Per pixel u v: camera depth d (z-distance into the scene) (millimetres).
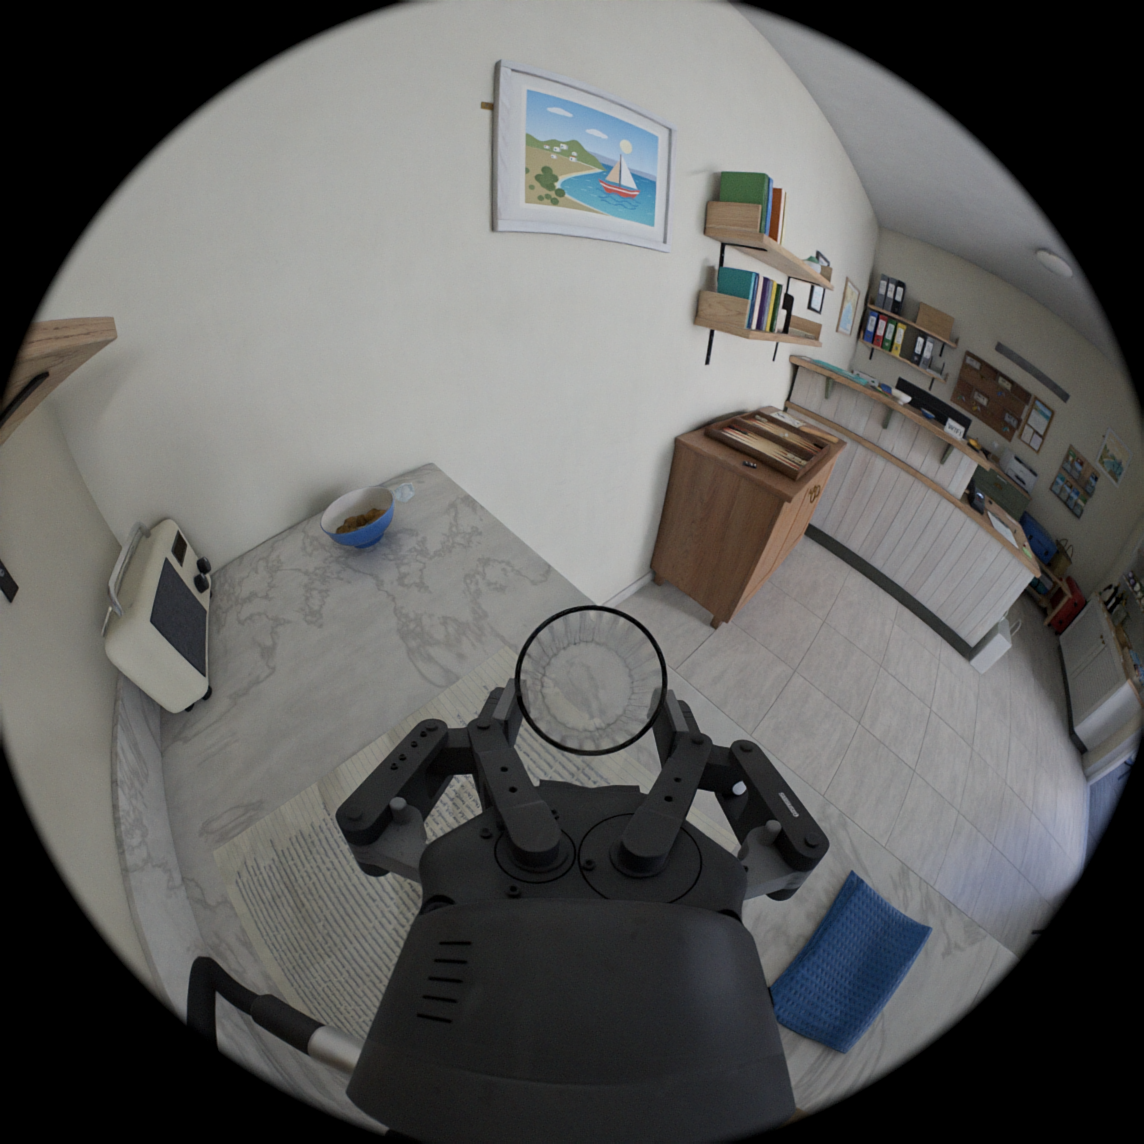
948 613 1345
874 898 154
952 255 1038
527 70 188
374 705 317
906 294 1693
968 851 560
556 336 675
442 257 429
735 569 1256
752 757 108
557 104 276
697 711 324
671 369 971
